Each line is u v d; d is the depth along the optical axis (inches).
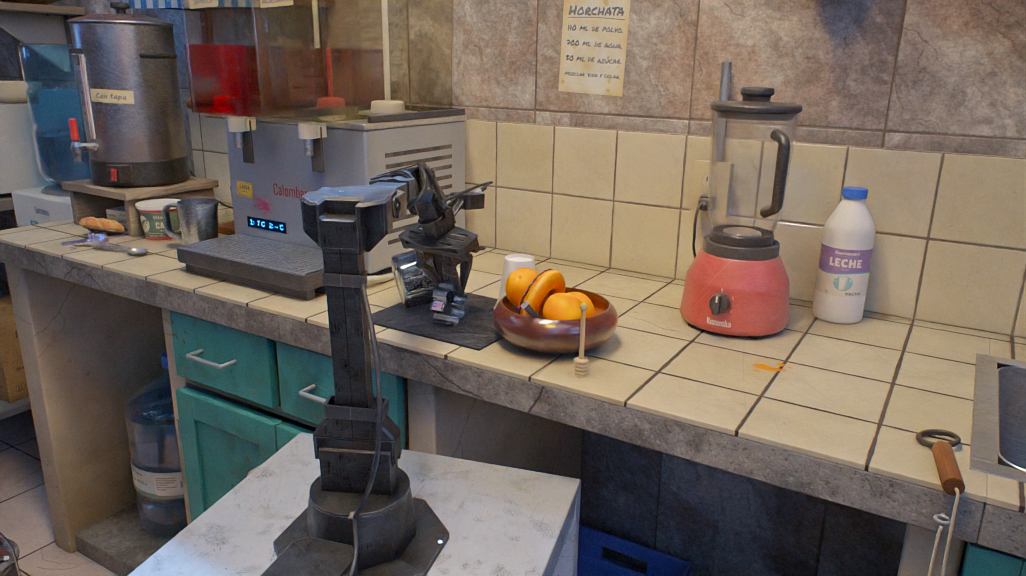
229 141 63.91
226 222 76.39
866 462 34.45
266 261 57.35
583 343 42.51
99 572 79.55
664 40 58.90
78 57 70.86
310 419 54.62
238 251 60.17
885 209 53.04
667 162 60.40
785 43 54.46
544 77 64.97
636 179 62.11
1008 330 50.94
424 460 45.81
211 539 38.06
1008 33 47.69
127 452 85.86
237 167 64.17
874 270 54.36
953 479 31.75
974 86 49.25
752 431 37.08
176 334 60.76
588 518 73.79
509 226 69.67
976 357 46.93
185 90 89.61
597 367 44.33
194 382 62.57
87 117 72.43
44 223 77.38
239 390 58.20
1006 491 32.39
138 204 70.85
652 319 52.71
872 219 53.63
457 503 41.50
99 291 79.94
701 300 49.79
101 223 71.00
